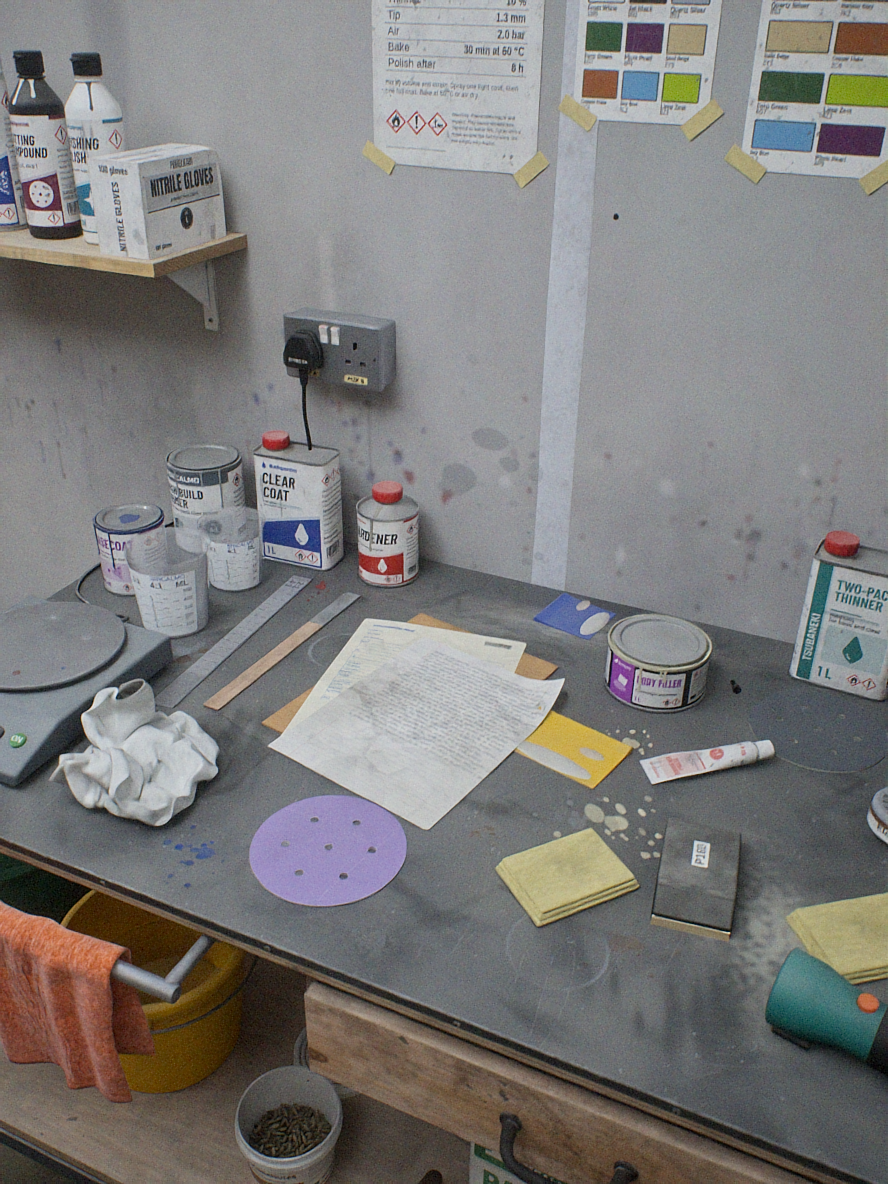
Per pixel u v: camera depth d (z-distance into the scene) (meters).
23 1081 1.447
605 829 1.050
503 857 1.014
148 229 1.265
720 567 1.353
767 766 1.138
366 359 1.380
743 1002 0.873
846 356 1.175
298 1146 1.337
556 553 1.445
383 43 1.234
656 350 1.262
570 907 0.949
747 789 1.105
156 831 1.039
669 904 0.938
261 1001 1.566
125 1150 1.364
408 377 1.420
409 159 1.284
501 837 1.038
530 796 1.091
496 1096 0.889
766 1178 0.801
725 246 1.177
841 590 1.206
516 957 0.910
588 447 1.355
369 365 1.382
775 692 1.259
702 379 1.254
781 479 1.268
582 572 1.442
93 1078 1.035
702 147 1.142
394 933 0.931
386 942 0.923
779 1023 0.827
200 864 1.001
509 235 1.275
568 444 1.364
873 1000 0.804
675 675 1.194
